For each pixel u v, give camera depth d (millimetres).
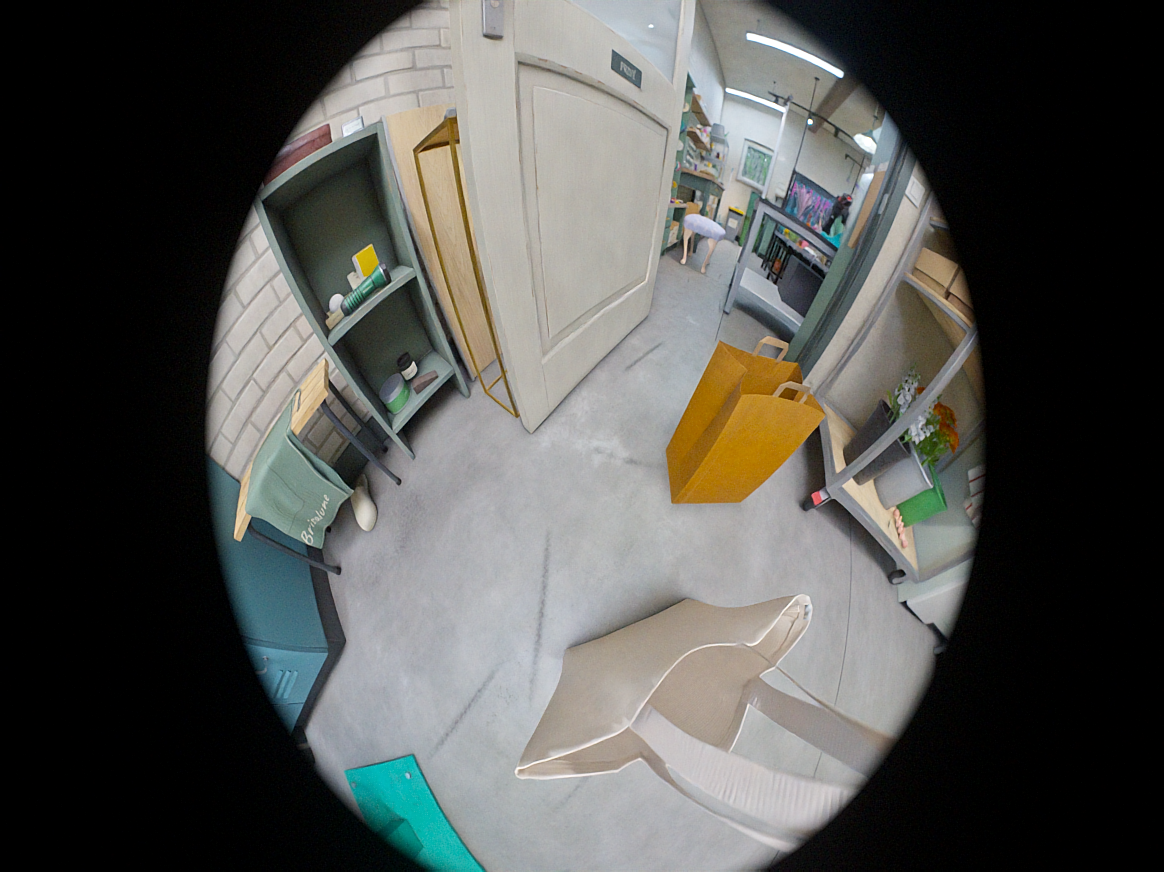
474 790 206
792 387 328
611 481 718
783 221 783
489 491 672
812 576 525
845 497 488
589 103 273
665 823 180
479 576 537
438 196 472
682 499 657
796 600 225
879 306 355
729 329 1304
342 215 244
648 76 283
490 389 898
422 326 714
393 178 250
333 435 489
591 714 183
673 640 249
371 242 378
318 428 418
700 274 1838
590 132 331
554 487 697
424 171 384
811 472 758
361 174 227
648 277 1004
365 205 295
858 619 383
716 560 590
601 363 1005
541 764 128
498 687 390
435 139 233
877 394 529
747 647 166
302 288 182
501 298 421
